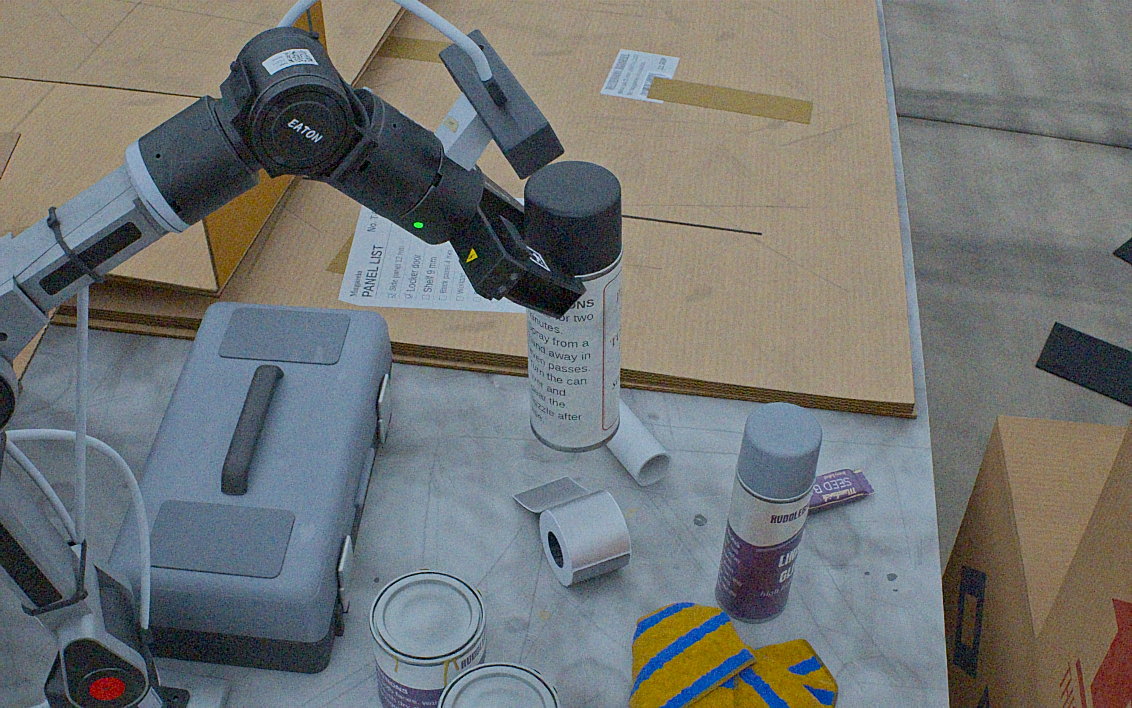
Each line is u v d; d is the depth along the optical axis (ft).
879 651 3.757
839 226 5.160
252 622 3.454
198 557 3.447
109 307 4.637
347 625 3.760
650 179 5.345
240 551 3.470
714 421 4.439
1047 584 3.870
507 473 4.229
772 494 3.472
